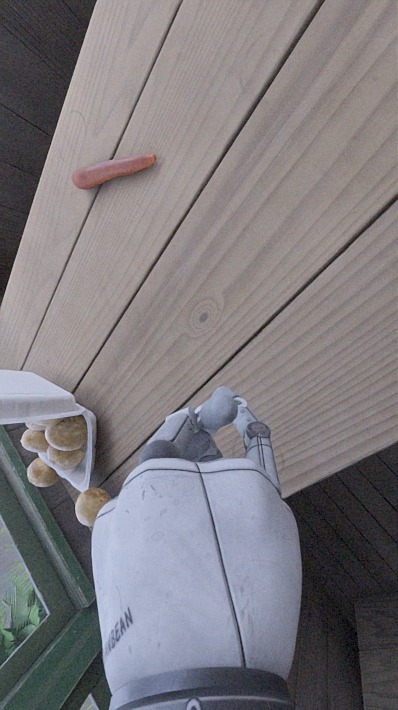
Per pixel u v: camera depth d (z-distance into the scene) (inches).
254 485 3.58
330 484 39.23
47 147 31.30
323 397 11.03
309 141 9.84
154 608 2.58
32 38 23.92
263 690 2.31
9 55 23.79
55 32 24.57
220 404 5.72
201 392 14.23
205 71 11.40
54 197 18.06
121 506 3.53
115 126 14.40
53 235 18.78
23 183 32.55
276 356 11.79
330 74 9.18
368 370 10.03
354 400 10.44
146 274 15.02
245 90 10.69
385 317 9.49
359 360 10.13
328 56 9.13
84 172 14.77
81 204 16.78
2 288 41.92
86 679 20.70
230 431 13.67
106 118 14.64
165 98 12.58
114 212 15.42
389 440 10.03
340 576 40.66
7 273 40.50
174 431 4.76
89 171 14.62
